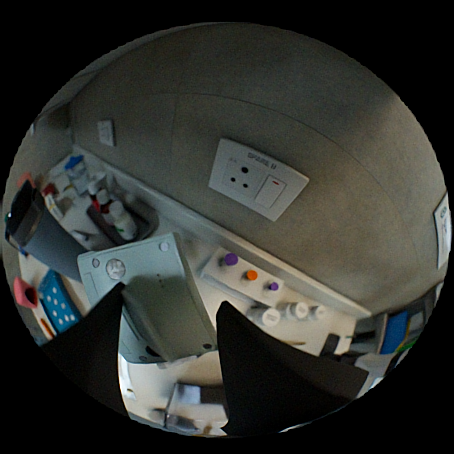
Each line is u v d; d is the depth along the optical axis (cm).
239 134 13.7
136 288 5.0
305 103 7.5
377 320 20.4
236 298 26.9
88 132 24.9
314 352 20.2
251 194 18.4
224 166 17.0
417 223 5.5
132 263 5.2
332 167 11.2
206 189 23.1
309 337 23.1
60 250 9.9
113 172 31.3
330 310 28.7
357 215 12.8
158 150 20.8
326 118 7.6
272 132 11.9
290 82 6.1
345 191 12.0
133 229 26.1
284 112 9.4
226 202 23.2
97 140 26.3
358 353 9.5
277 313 20.3
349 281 21.1
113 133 20.9
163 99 12.2
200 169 20.4
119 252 5.1
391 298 14.9
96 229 26.3
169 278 5.6
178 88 10.3
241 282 22.7
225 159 16.1
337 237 16.8
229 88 9.1
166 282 5.5
